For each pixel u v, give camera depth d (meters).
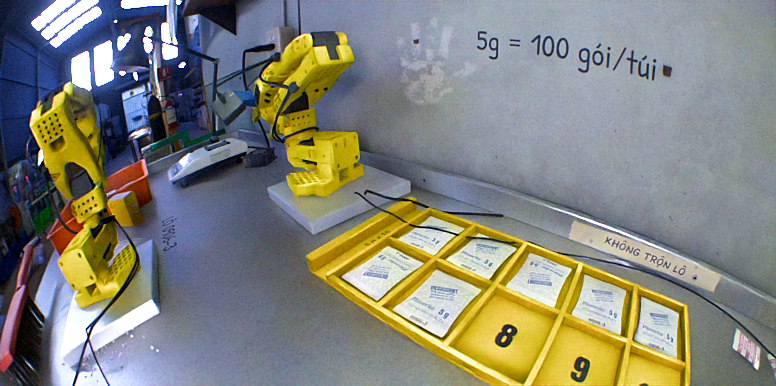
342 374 0.175
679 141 0.193
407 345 0.197
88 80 6.130
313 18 0.415
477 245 0.282
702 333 0.171
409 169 0.417
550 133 0.284
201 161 0.496
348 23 0.377
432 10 0.292
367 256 0.277
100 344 0.146
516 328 0.201
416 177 0.416
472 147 0.355
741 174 0.153
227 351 0.181
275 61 0.302
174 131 2.728
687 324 0.171
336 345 0.195
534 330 0.199
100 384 0.118
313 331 0.205
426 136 0.392
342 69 0.294
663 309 0.196
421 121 0.386
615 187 0.260
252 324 0.206
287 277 0.257
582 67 0.227
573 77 0.238
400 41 0.342
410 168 0.415
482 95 0.313
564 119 0.266
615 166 0.251
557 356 0.177
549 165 0.301
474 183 0.359
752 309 0.162
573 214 0.291
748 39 0.086
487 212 0.359
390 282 0.241
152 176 0.602
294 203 0.347
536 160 0.309
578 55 0.223
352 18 0.368
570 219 0.295
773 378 0.095
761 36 0.070
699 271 0.207
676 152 0.199
